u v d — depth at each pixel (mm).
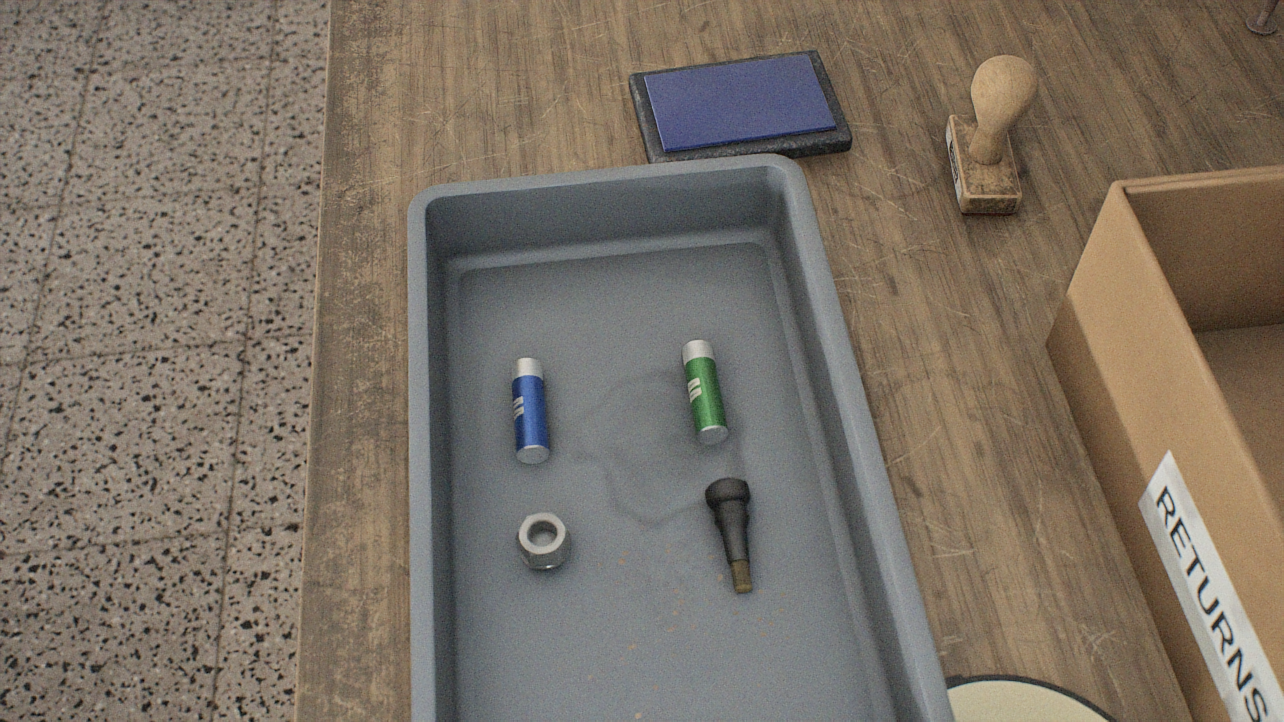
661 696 481
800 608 503
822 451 546
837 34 724
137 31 2101
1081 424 552
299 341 1701
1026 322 596
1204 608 457
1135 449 501
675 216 611
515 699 481
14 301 1749
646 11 739
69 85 2021
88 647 1437
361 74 708
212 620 1456
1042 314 598
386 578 518
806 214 572
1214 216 515
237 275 1774
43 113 1982
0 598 1476
